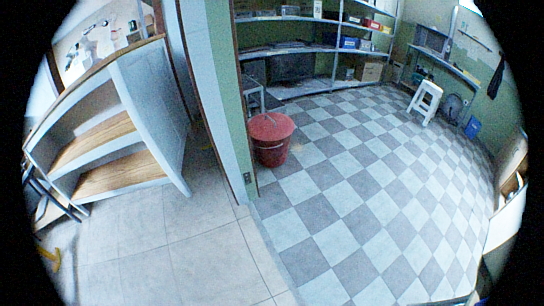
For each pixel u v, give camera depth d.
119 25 1.857
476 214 0.667
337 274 0.660
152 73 0.609
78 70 1.743
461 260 0.493
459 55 1.121
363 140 1.288
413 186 0.958
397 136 1.333
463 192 0.844
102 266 0.552
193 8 0.251
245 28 1.331
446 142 1.297
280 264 0.713
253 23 1.320
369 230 0.796
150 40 0.524
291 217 0.883
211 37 0.329
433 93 1.218
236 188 0.811
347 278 0.639
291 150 1.221
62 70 1.278
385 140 1.291
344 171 1.080
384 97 1.894
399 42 2.145
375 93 1.955
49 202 0.565
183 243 0.769
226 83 0.443
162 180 0.792
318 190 0.991
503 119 0.684
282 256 0.742
